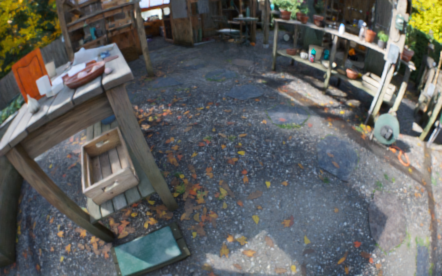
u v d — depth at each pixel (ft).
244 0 11.303
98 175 2.760
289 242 2.594
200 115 5.574
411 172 3.127
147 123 5.411
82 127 1.534
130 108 1.687
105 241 2.475
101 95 1.518
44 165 4.046
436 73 3.754
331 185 3.357
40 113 1.091
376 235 2.252
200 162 4.123
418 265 1.254
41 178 1.305
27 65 1.112
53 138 1.333
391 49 2.914
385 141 3.883
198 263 2.421
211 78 7.684
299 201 3.188
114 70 1.586
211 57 10.327
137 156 2.058
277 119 5.190
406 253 1.657
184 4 10.637
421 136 3.947
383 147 4.009
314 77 7.743
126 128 1.775
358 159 3.800
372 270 1.769
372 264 1.861
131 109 1.700
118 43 11.286
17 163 0.975
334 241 2.446
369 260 1.930
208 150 4.409
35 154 1.219
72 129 1.460
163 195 2.756
